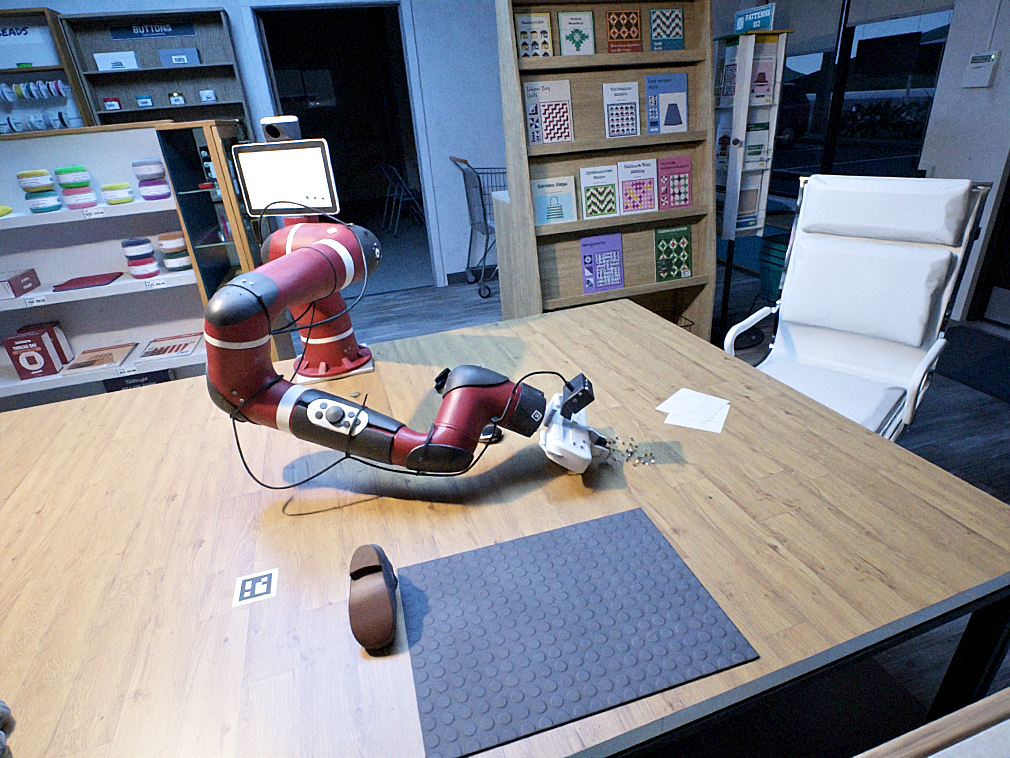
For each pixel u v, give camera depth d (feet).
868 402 5.186
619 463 3.415
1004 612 2.777
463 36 13.322
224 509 3.268
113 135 7.054
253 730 2.049
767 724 3.492
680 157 9.012
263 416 3.185
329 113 29.250
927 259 5.160
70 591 2.746
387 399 4.403
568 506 3.084
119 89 11.603
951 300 5.227
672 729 2.149
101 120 11.545
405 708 2.090
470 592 2.567
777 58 8.819
